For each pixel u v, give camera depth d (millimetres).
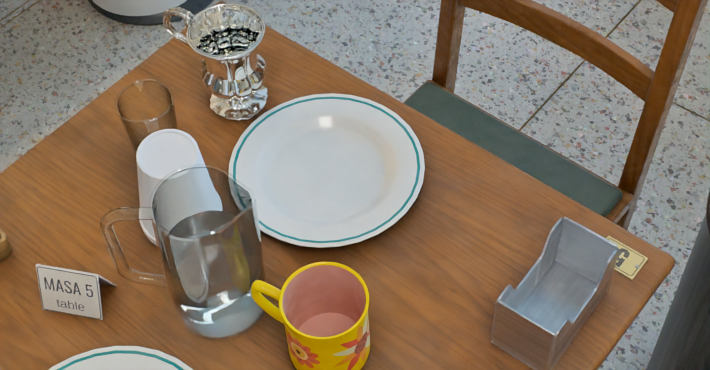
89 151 1252
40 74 2393
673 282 1985
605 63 1500
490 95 2301
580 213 1168
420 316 1093
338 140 1240
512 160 1596
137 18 2479
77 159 1245
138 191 1211
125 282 1133
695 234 2051
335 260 1141
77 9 2526
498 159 1221
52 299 1104
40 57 2428
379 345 1074
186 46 1358
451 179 1205
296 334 976
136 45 2441
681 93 2284
